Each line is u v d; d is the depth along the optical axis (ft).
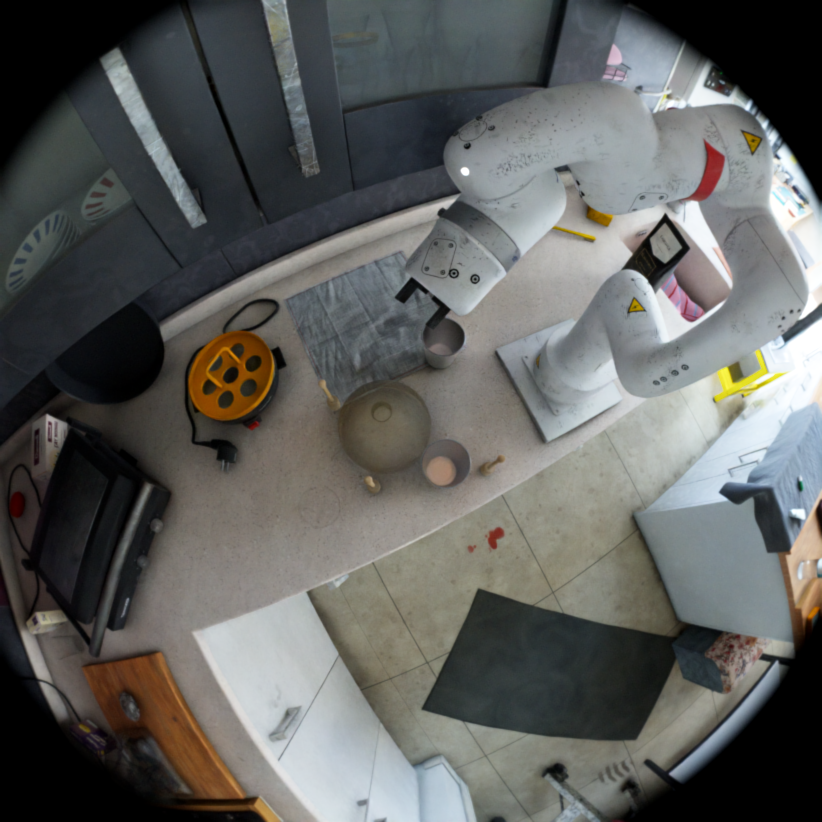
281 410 2.088
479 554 4.535
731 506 2.640
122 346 1.941
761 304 0.605
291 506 1.914
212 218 0.763
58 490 1.548
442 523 1.875
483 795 3.231
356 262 2.419
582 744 3.440
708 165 0.511
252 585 1.772
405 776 2.894
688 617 3.691
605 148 0.566
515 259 0.913
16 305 0.550
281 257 2.256
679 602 3.873
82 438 1.670
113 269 0.702
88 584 1.402
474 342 2.203
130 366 2.079
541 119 0.582
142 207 0.614
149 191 0.591
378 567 4.511
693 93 1.709
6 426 1.798
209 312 2.285
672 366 0.975
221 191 0.707
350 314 2.277
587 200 0.807
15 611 1.436
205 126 0.532
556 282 2.353
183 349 2.243
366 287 2.342
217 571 1.793
